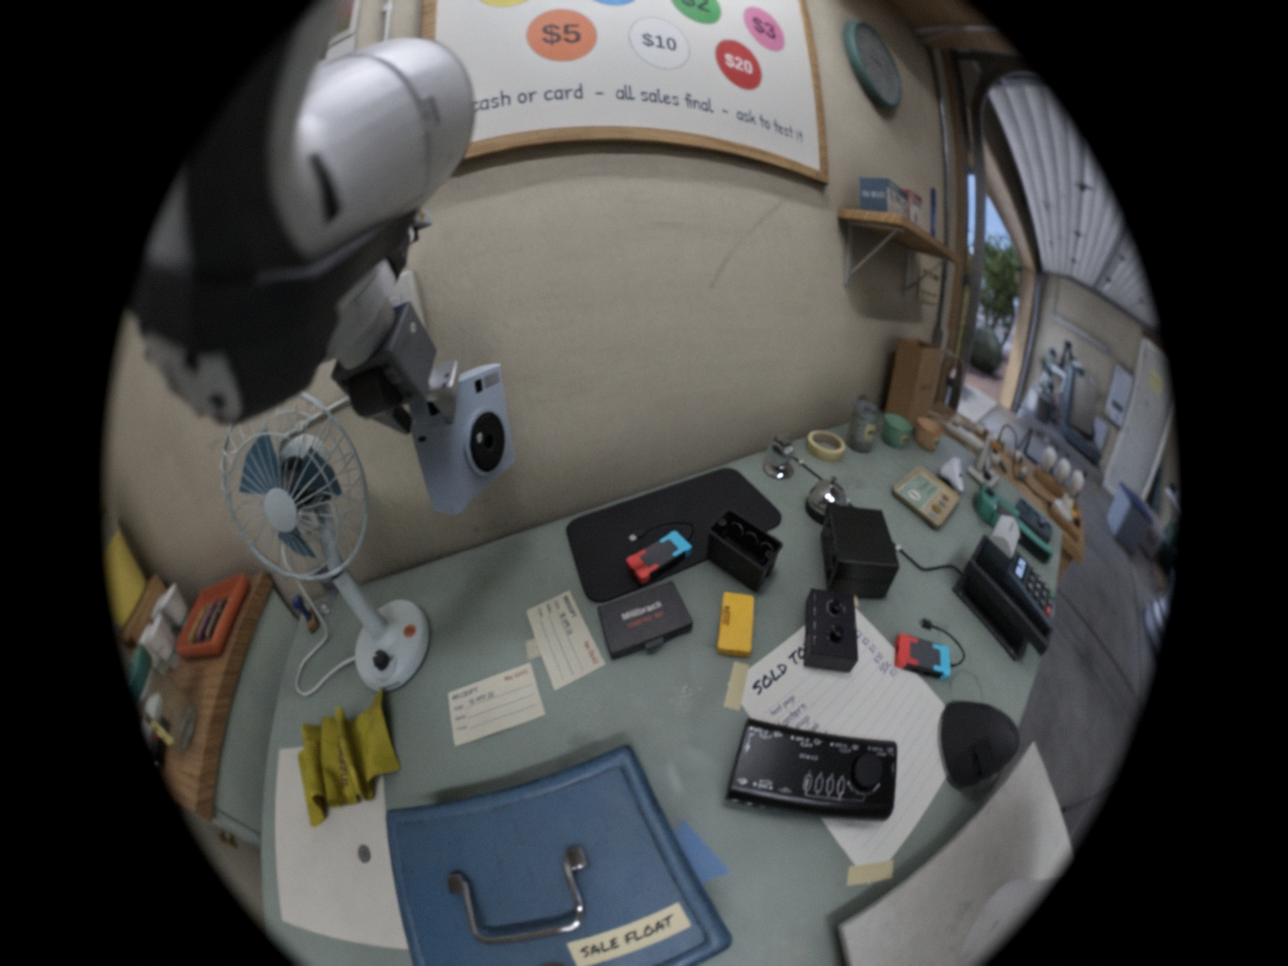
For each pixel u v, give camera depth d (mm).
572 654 385
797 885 156
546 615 432
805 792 208
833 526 424
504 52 196
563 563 507
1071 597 689
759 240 486
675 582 464
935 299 755
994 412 2703
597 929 111
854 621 339
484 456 347
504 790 191
